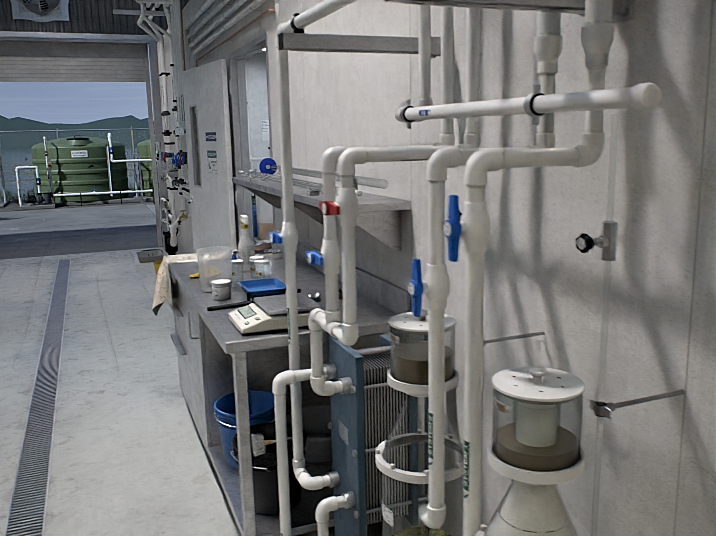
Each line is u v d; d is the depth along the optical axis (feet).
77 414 12.890
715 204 3.975
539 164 4.150
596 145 4.258
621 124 4.615
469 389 4.253
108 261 28.926
